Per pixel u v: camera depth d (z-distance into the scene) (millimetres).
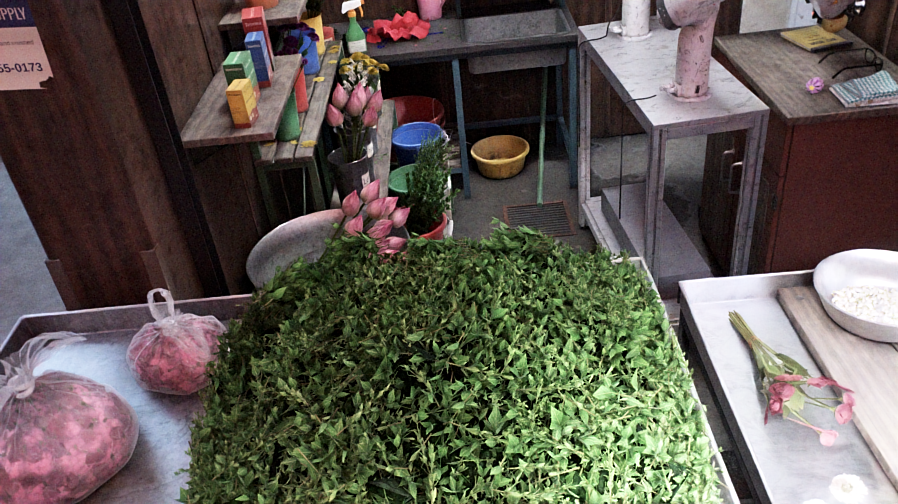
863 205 2465
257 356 1372
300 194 3179
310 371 1188
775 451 1347
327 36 3497
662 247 2882
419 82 4005
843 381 1401
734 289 1637
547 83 4020
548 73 3990
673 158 3928
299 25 2538
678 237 2923
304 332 1245
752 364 1508
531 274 1277
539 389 1062
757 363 1475
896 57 2533
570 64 3446
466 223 3631
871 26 2665
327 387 1150
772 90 2445
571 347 1177
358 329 1225
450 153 3835
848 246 2548
